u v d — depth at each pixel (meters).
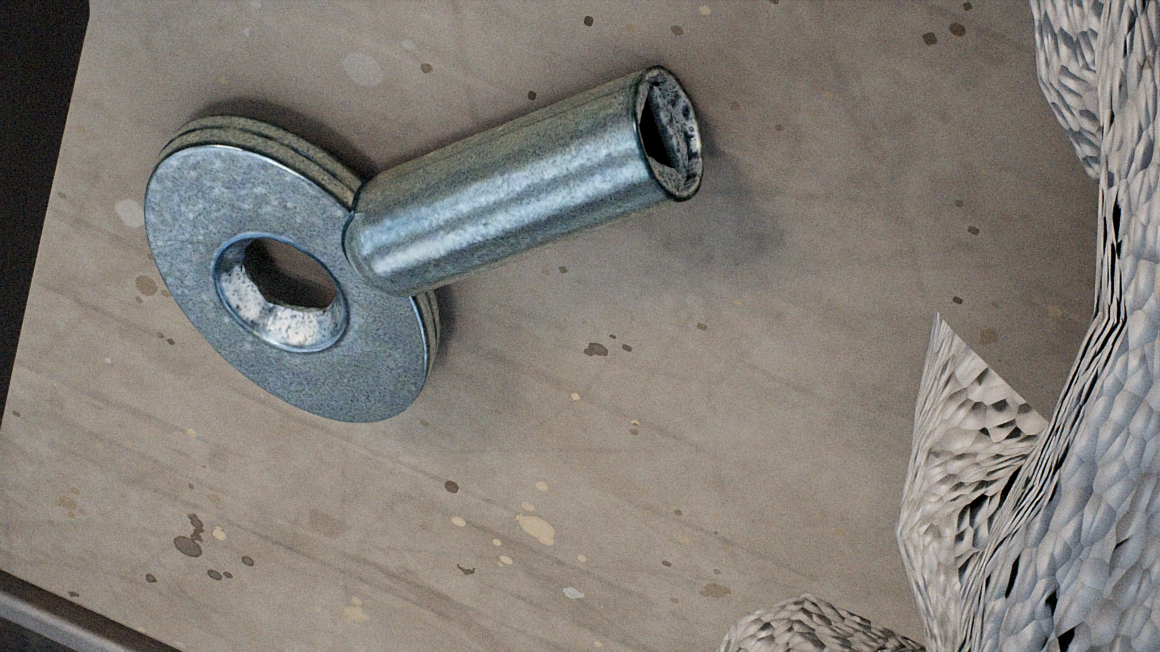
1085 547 0.134
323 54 0.198
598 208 0.187
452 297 0.213
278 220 0.202
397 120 0.201
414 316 0.205
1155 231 0.128
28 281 0.074
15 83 0.069
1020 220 0.189
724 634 0.233
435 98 0.198
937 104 0.184
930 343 0.174
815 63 0.185
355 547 0.240
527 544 0.232
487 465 0.226
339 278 0.205
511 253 0.194
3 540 0.257
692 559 0.227
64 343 0.232
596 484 0.224
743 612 0.230
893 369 0.204
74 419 0.239
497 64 0.194
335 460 0.232
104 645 0.261
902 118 0.186
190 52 0.202
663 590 0.231
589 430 0.219
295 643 0.254
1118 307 0.129
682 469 0.219
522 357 0.216
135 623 0.260
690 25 0.186
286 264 0.216
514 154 0.190
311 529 0.240
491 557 0.235
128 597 0.257
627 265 0.205
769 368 0.208
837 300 0.201
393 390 0.212
